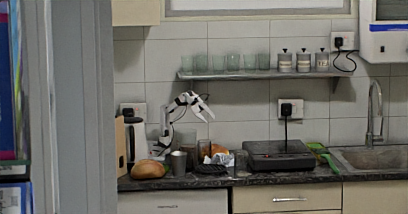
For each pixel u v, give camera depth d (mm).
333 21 5566
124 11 5095
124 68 5456
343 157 5492
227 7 5517
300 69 5488
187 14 5476
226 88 5562
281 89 5608
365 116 5714
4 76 1735
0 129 1753
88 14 2610
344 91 5664
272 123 5644
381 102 5409
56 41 2613
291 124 5661
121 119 5116
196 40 5479
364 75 5660
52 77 2273
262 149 5368
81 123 2669
